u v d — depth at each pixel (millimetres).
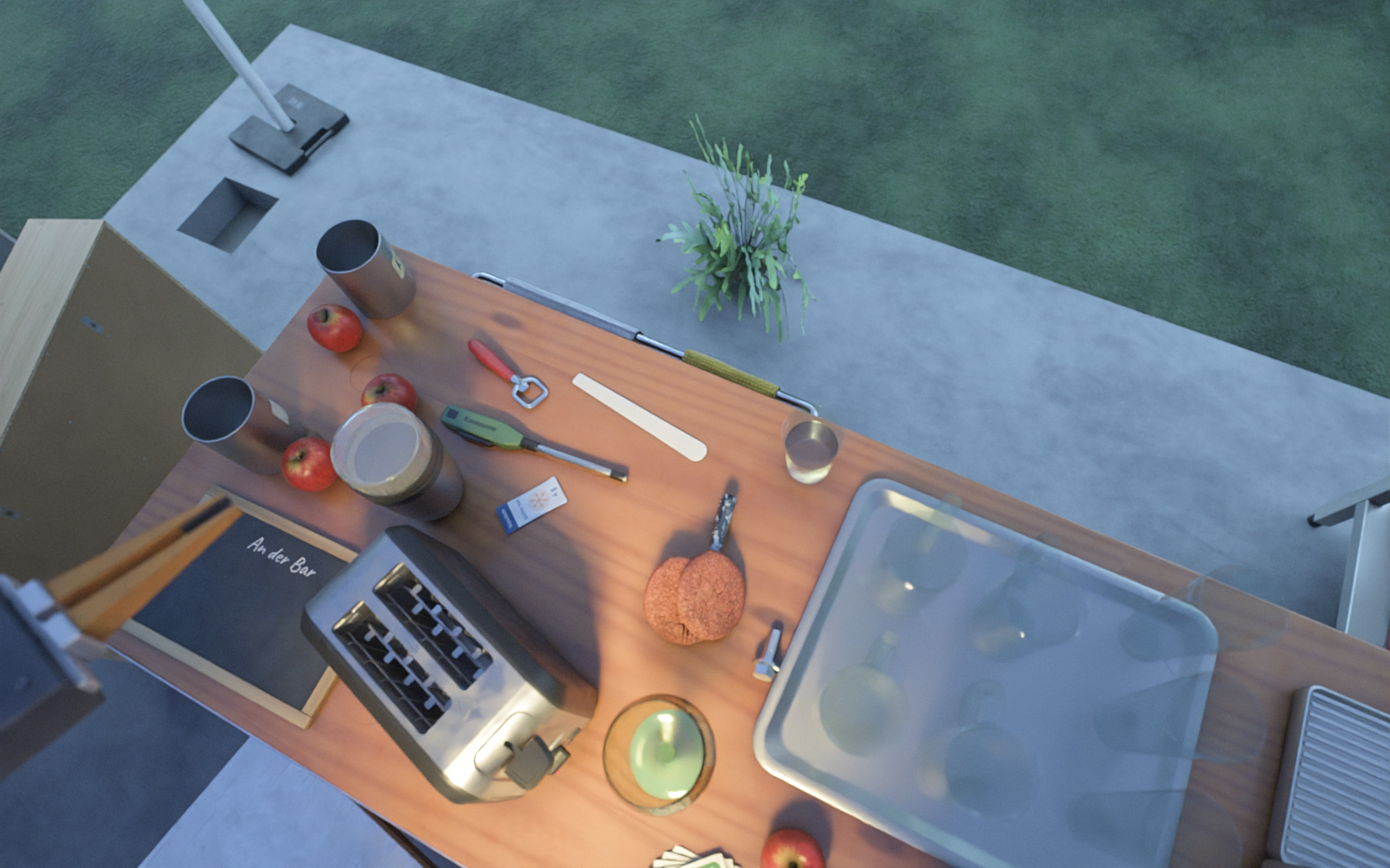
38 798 1703
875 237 2212
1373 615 1531
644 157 2379
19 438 1276
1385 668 795
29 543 1299
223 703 839
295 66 2629
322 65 2624
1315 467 1870
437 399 981
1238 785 758
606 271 2210
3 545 1254
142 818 1677
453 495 873
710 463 927
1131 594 827
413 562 708
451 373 996
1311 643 809
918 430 1962
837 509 896
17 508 1276
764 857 713
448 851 770
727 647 838
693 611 794
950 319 2090
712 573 820
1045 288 2115
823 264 2183
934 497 896
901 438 1955
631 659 838
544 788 789
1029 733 787
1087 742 780
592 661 839
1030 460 1914
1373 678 791
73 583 420
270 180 2421
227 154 2477
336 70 2610
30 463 1296
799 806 771
